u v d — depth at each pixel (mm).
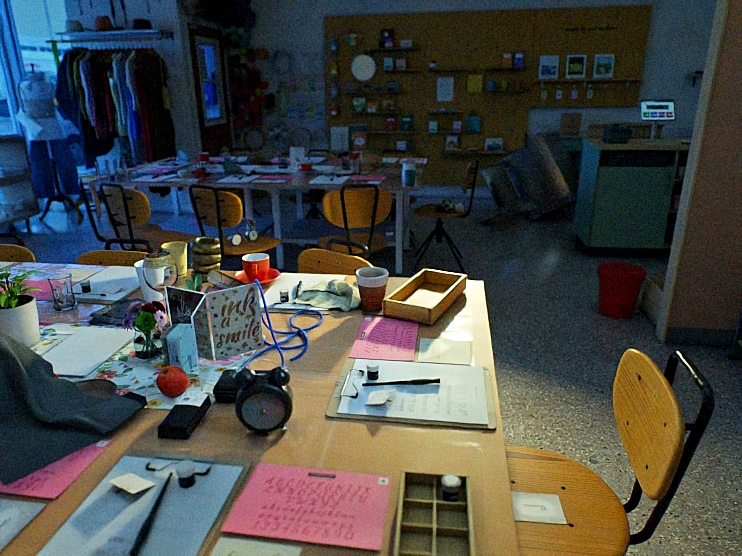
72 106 5551
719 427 2285
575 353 2920
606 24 5958
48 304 1689
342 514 848
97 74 5408
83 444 1021
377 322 1525
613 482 1983
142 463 963
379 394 1152
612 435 2244
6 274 1340
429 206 4316
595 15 5946
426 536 798
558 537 1177
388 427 1062
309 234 4296
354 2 6332
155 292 1685
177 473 892
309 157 4812
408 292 1677
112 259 2135
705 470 2036
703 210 2754
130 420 1097
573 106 6098
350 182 3680
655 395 1129
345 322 1531
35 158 5964
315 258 2106
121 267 2005
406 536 799
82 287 1756
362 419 1086
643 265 4278
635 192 4268
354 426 1067
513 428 2299
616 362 2821
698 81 6054
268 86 6813
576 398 2508
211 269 1843
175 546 788
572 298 3654
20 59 6052
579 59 6105
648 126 4543
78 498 891
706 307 2917
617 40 5994
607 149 4166
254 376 1013
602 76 6100
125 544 793
